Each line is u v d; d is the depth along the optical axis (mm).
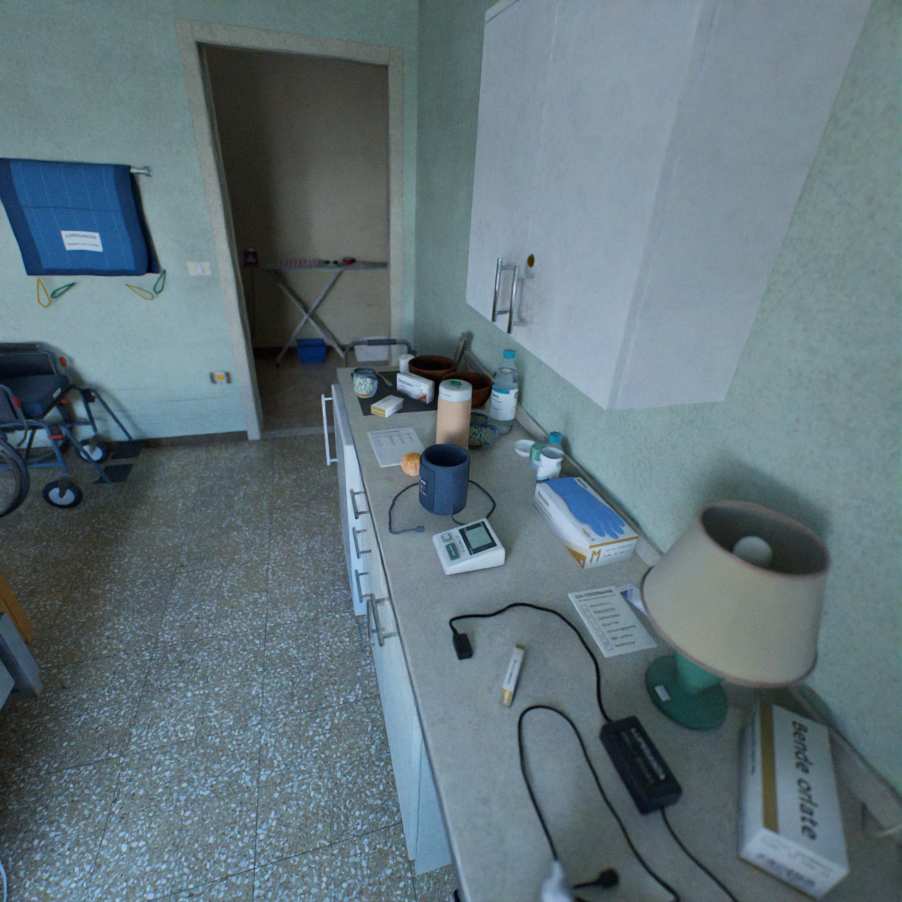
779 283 723
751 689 808
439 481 1122
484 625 893
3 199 2203
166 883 1233
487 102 1100
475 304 1302
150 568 2171
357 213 4307
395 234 2846
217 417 3095
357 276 4571
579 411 1298
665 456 995
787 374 725
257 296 4410
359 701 1682
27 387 2390
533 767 682
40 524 2385
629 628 901
